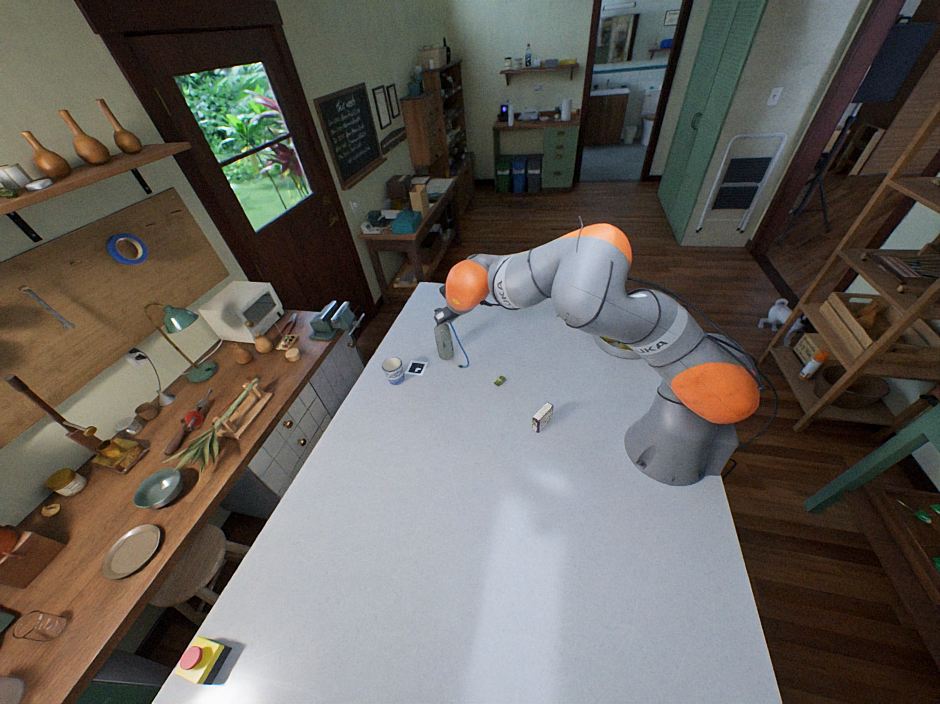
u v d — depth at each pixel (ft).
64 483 3.814
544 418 3.814
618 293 2.175
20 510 3.754
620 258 2.171
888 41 8.623
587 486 3.402
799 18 8.163
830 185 14.764
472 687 2.448
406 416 4.227
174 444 4.203
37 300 3.598
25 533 3.261
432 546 3.139
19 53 3.458
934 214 6.008
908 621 4.692
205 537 4.566
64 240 3.847
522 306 2.765
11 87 3.428
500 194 17.586
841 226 12.263
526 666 2.501
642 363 4.493
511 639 2.617
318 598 2.927
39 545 3.316
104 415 4.401
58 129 3.771
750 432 6.901
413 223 9.168
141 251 4.419
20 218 3.548
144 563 3.318
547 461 3.631
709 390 2.436
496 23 14.298
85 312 4.077
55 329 3.842
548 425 3.948
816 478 6.147
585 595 2.771
